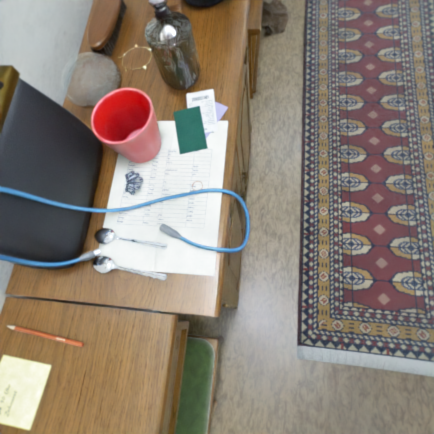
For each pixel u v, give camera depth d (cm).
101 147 56.8
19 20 53.4
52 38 61.1
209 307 46.6
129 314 49.7
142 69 63.1
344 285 127.4
